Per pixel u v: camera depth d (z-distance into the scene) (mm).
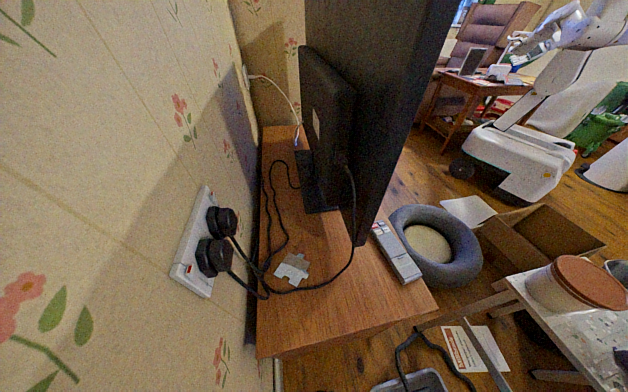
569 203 1395
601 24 714
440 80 1670
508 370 704
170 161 220
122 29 175
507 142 1237
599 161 1562
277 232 537
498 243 942
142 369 149
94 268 125
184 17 308
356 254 500
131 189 162
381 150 249
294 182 696
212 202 299
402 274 447
